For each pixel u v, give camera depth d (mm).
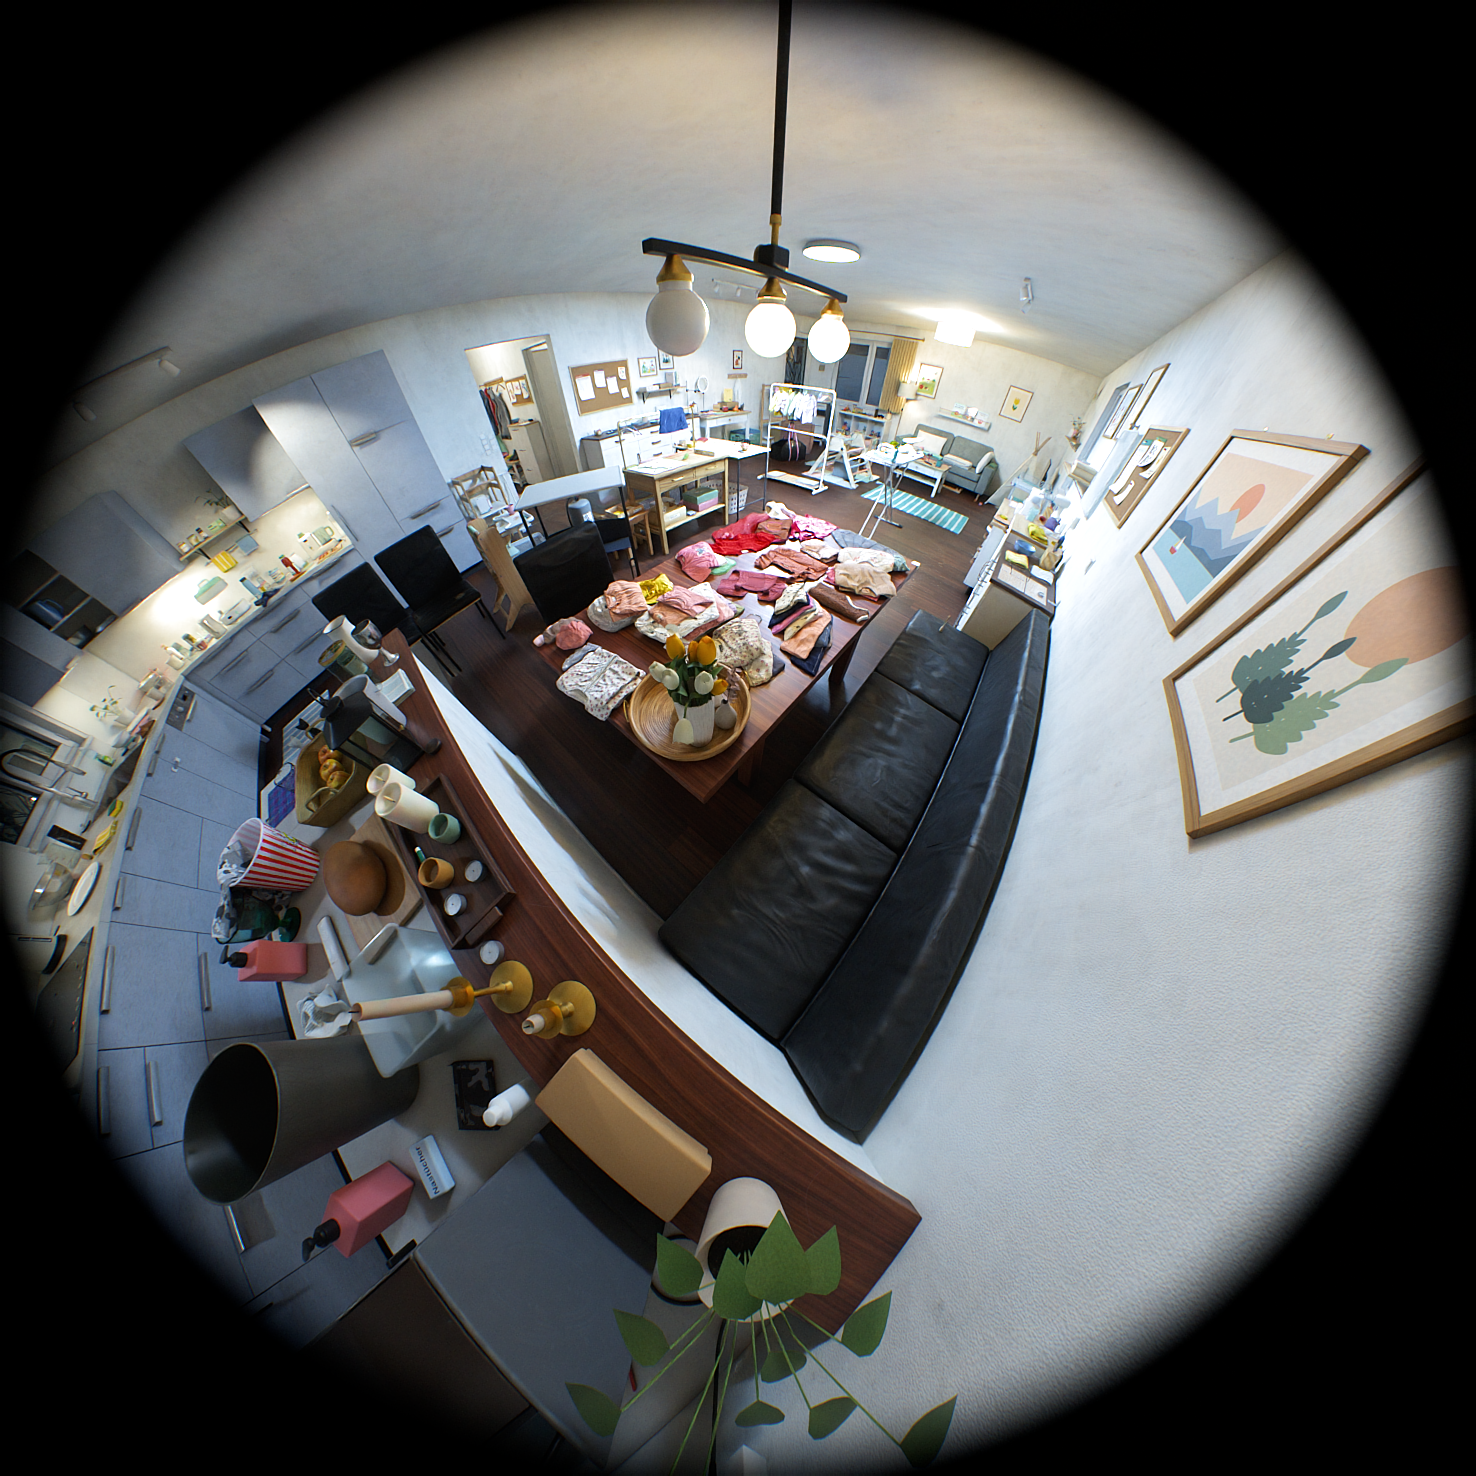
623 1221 258
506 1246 152
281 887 475
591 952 454
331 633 677
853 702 1415
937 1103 390
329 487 1504
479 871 491
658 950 869
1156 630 532
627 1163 264
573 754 1804
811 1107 498
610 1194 289
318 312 750
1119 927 325
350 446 1461
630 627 1257
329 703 439
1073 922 417
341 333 1106
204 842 902
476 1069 399
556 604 1524
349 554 1889
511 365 3053
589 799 1663
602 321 2469
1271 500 235
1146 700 495
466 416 2270
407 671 787
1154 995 219
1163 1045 175
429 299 1248
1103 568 960
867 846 1081
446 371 1867
